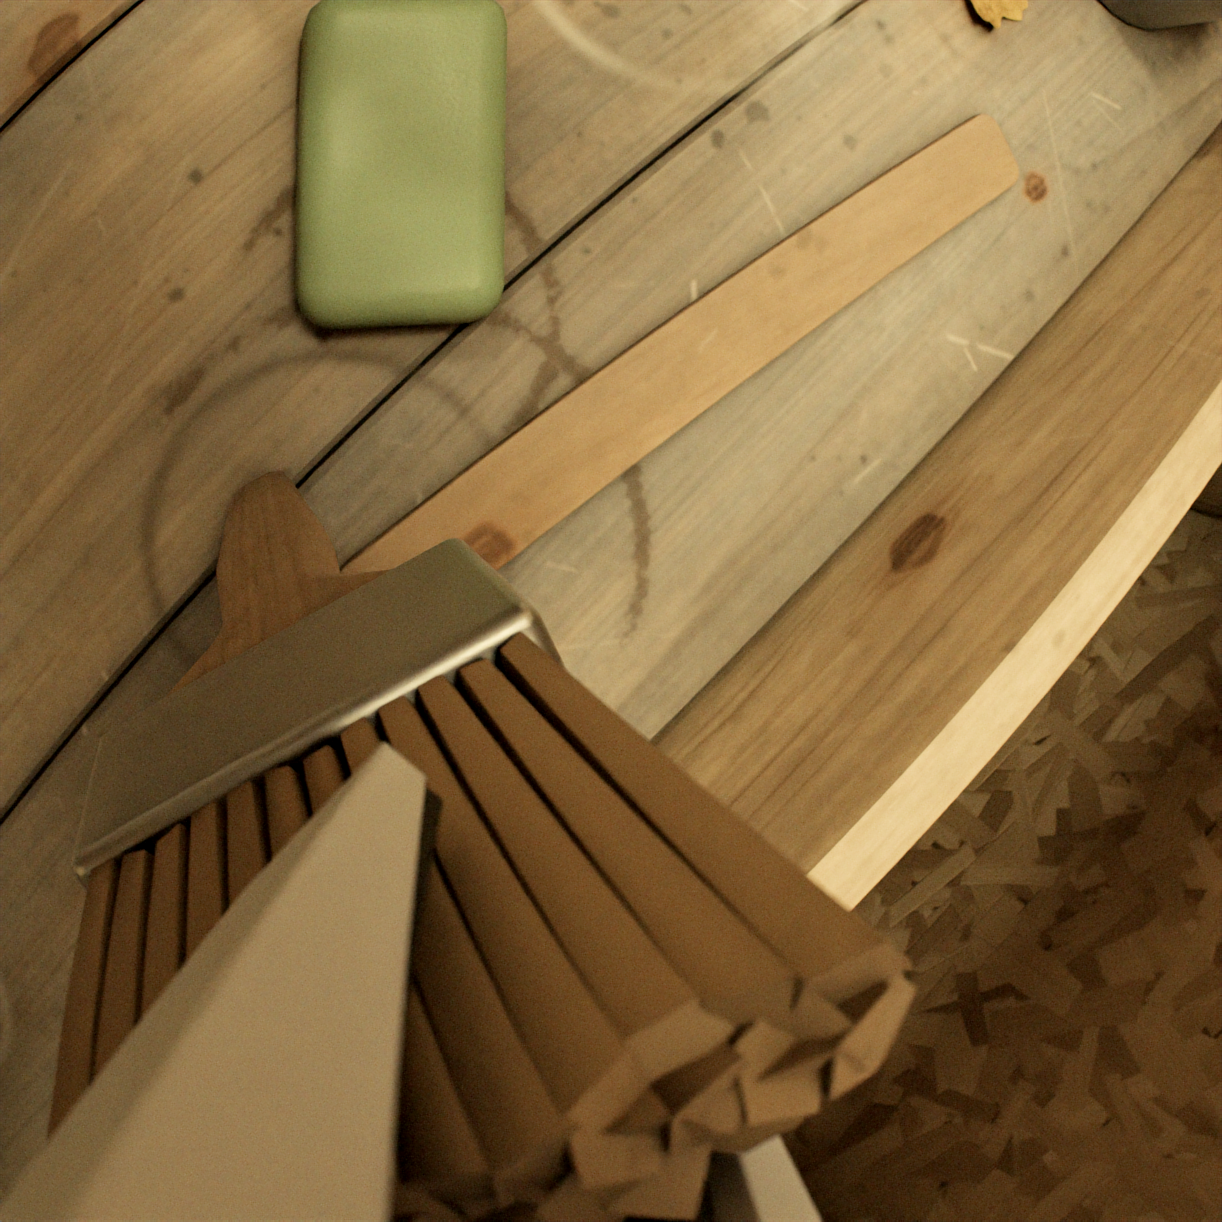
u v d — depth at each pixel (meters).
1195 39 0.316
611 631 0.287
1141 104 0.312
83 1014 0.063
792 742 0.264
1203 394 0.244
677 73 0.252
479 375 0.256
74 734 0.241
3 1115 0.252
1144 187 0.321
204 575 0.243
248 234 0.225
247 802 0.083
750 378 0.283
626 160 0.254
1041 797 0.299
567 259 0.256
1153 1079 0.207
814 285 0.278
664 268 0.266
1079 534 0.244
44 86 0.197
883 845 0.231
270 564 0.153
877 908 0.312
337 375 0.243
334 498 0.250
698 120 0.259
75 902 0.248
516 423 0.263
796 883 0.051
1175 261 0.295
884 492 0.309
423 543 0.257
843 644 0.279
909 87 0.278
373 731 0.087
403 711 0.087
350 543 0.255
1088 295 0.317
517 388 0.260
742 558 0.296
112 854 0.084
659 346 0.267
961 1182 0.222
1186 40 0.314
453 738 0.079
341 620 0.110
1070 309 0.319
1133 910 0.247
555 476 0.266
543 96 0.242
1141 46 0.306
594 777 0.067
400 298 0.224
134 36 0.200
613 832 0.061
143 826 0.085
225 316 0.229
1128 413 0.262
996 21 0.277
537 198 0.249
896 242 0.284
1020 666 0.233
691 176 0.262
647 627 0.291
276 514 0.186
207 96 0.212
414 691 0.091
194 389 0.230
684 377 0.271
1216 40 0.320
